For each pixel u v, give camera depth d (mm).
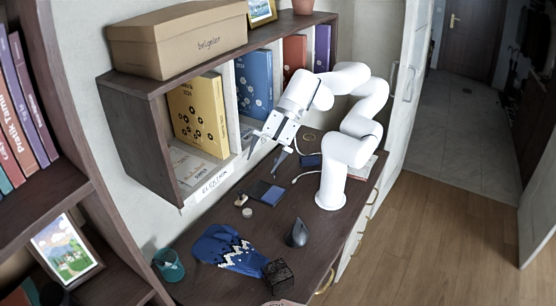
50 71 256
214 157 808
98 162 682
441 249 1741
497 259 1565
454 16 4025
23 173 356
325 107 876
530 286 1288
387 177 1957
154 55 515
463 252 1684
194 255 963
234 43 688
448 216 1982
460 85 4136
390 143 1645
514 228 1757
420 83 1889
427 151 2690
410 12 1212
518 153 2394
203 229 1076
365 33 2032
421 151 2694
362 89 1117
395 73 2061
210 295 843
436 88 3982
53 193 323
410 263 1688
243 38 711
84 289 491
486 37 3845
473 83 4256
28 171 347
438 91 3892
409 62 1397
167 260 922
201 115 753
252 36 789
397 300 1477
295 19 991
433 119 3209
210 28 601
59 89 272
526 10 2757
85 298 473
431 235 1856
